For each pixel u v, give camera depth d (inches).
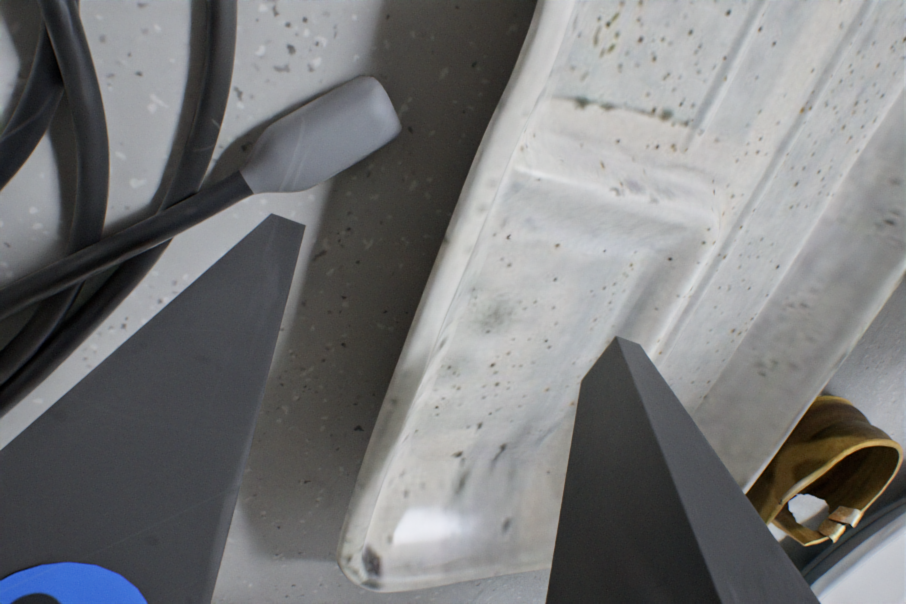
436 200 5.26
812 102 5.84
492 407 6.44
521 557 6.95
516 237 5.37
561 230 5.48
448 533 6.59
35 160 3.98
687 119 5.41
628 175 5.32
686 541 3.06
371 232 5.18
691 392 7.71
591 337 6.45
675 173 5.65
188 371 2.45
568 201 5.09
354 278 5.36
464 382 6.09
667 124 5.36
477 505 6.82
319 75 4.37
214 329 2.67
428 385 5.86
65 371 4.81
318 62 4.32
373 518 6.08
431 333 4.61
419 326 4.56
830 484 10.91
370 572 5.97
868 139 6.47
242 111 4.30
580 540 3.83
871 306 6.88
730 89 5.41
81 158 3.86
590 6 4.52
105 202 4.10
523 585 9.33
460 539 6.64
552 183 4.88
